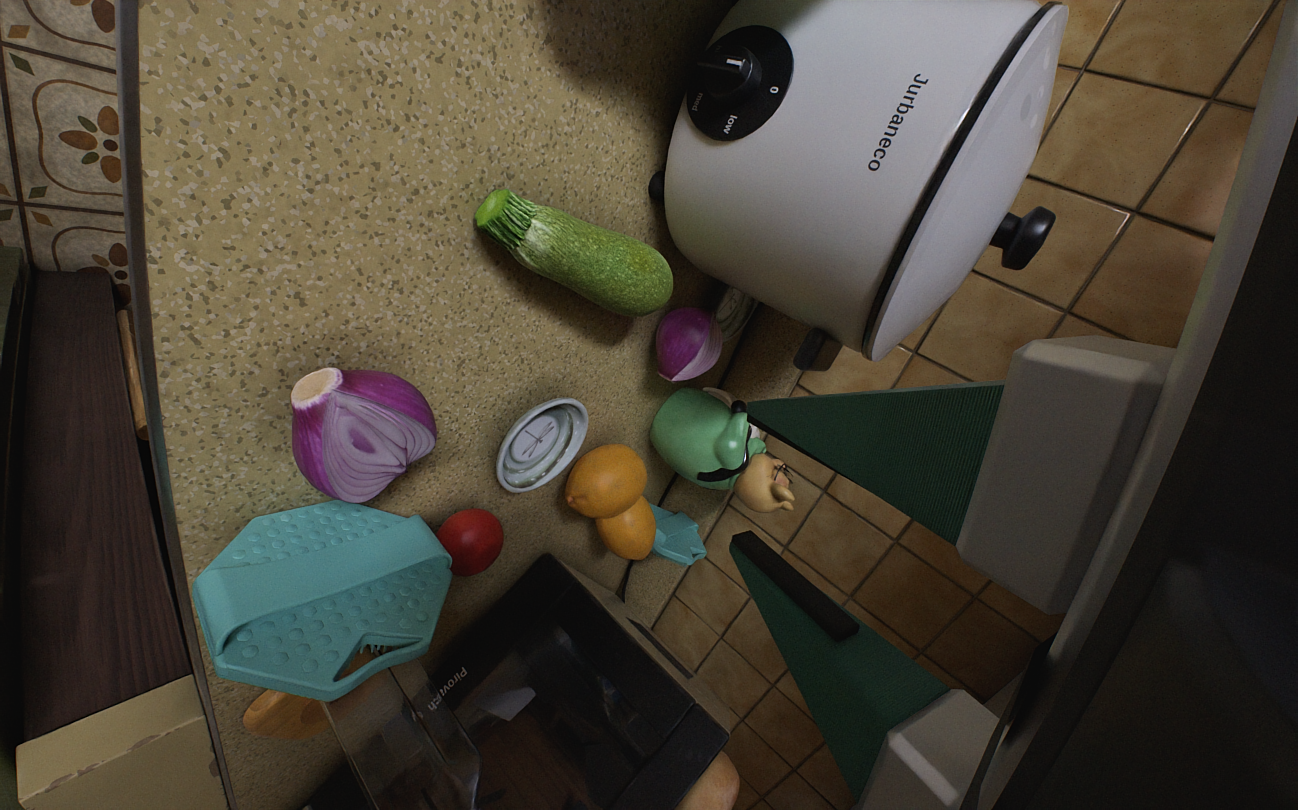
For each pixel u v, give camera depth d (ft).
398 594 0.792
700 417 1.728
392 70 0.599
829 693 0.235
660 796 1.247
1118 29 1.242
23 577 1.038
